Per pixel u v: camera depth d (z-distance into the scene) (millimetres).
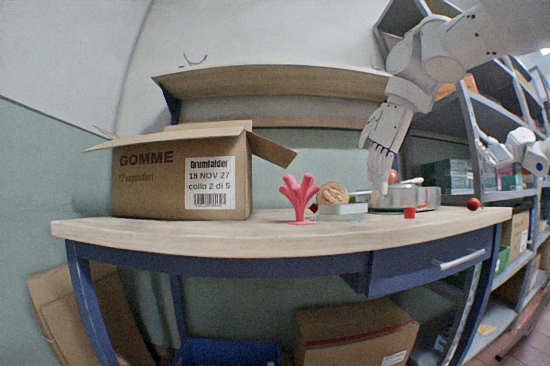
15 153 322
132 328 711
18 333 198
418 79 252
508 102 657
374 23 900
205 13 922
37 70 338
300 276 286
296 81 753
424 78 245
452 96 472
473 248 274
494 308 540
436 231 249
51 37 340
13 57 208
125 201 439
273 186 866
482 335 419
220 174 437
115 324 619
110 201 880
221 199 434
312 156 868
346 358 497
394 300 825
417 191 410
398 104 285
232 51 902
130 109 900
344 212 366
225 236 257
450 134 817
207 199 435
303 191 355
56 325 333
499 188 586
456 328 378
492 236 272
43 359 245
